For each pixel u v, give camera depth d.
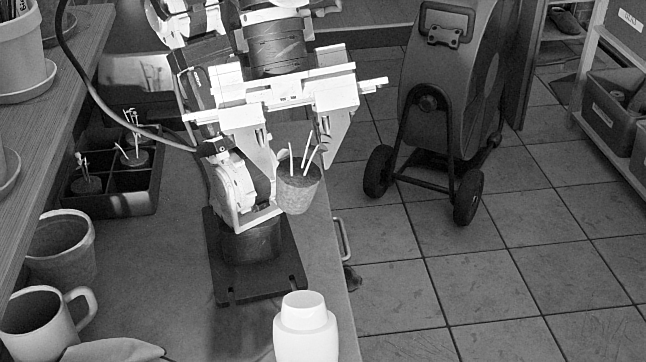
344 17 3.760
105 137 1.105
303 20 0.583
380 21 3.697
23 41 0.681
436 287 1.983
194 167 1.078
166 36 0.766
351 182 2.438
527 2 2.428
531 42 2.434
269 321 0.799
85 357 0.736
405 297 1.952
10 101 0.706
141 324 0.801
